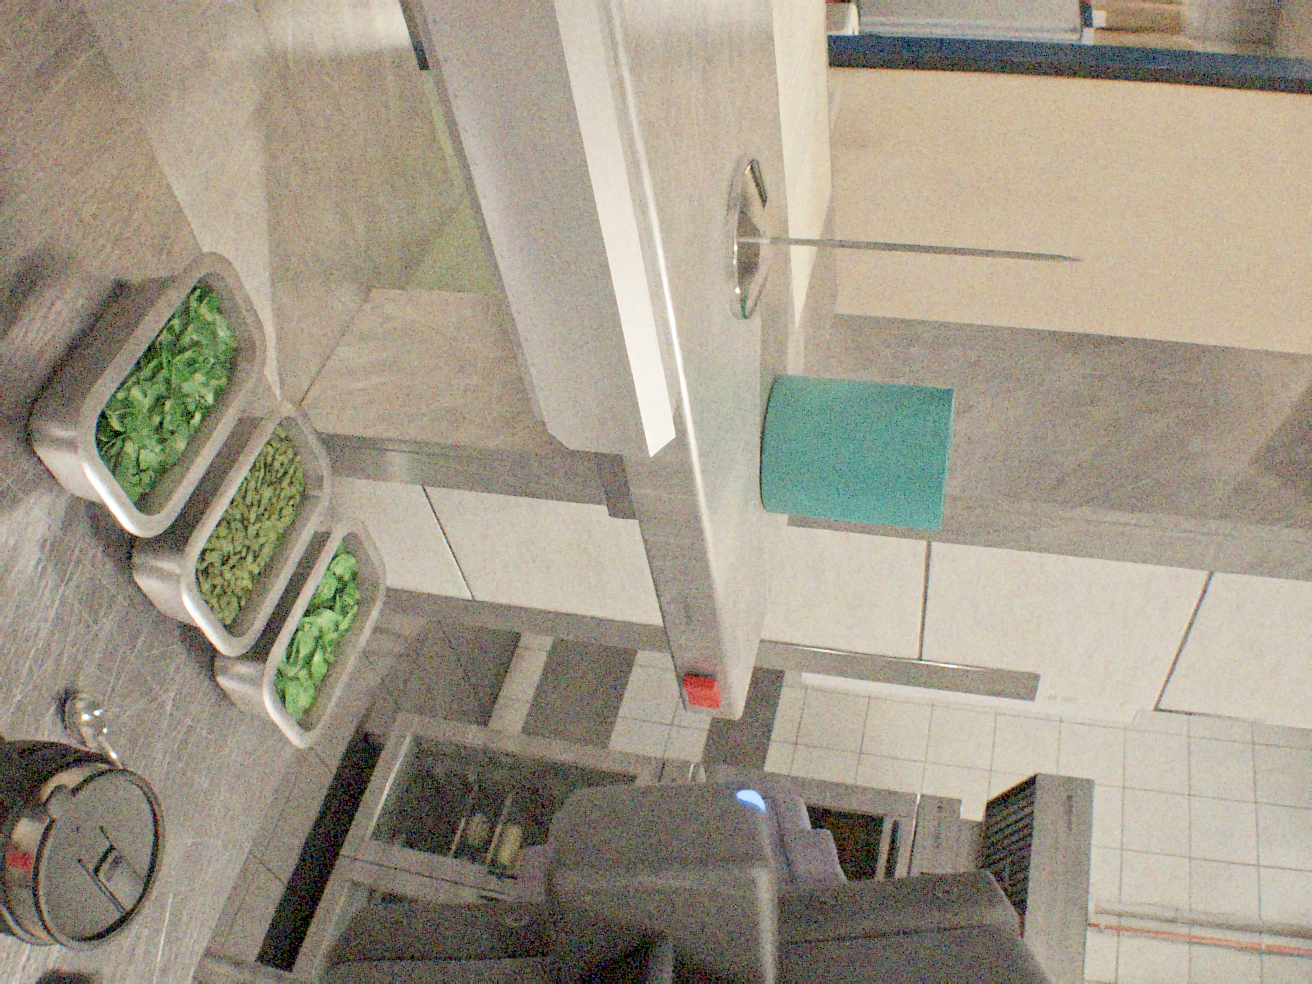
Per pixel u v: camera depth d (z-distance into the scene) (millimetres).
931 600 841
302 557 831
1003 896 174
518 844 2671
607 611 965
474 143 338
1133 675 852
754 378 571
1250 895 2887
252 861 2356
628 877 146
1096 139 1166
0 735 431
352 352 905
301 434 775
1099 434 743
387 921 180
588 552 903
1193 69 1207
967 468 739
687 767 2550
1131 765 3201
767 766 3374
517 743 2653
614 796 174
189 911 780
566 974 147
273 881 2443
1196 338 949
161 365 632
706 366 468
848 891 182
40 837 431
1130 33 5195
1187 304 978
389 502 919
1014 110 1220
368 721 2829
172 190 696
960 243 1073
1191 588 756
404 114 974
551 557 922
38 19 563
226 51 725
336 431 845
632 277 370
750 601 625
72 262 617
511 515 889
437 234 1065
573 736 3527
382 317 930
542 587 961
